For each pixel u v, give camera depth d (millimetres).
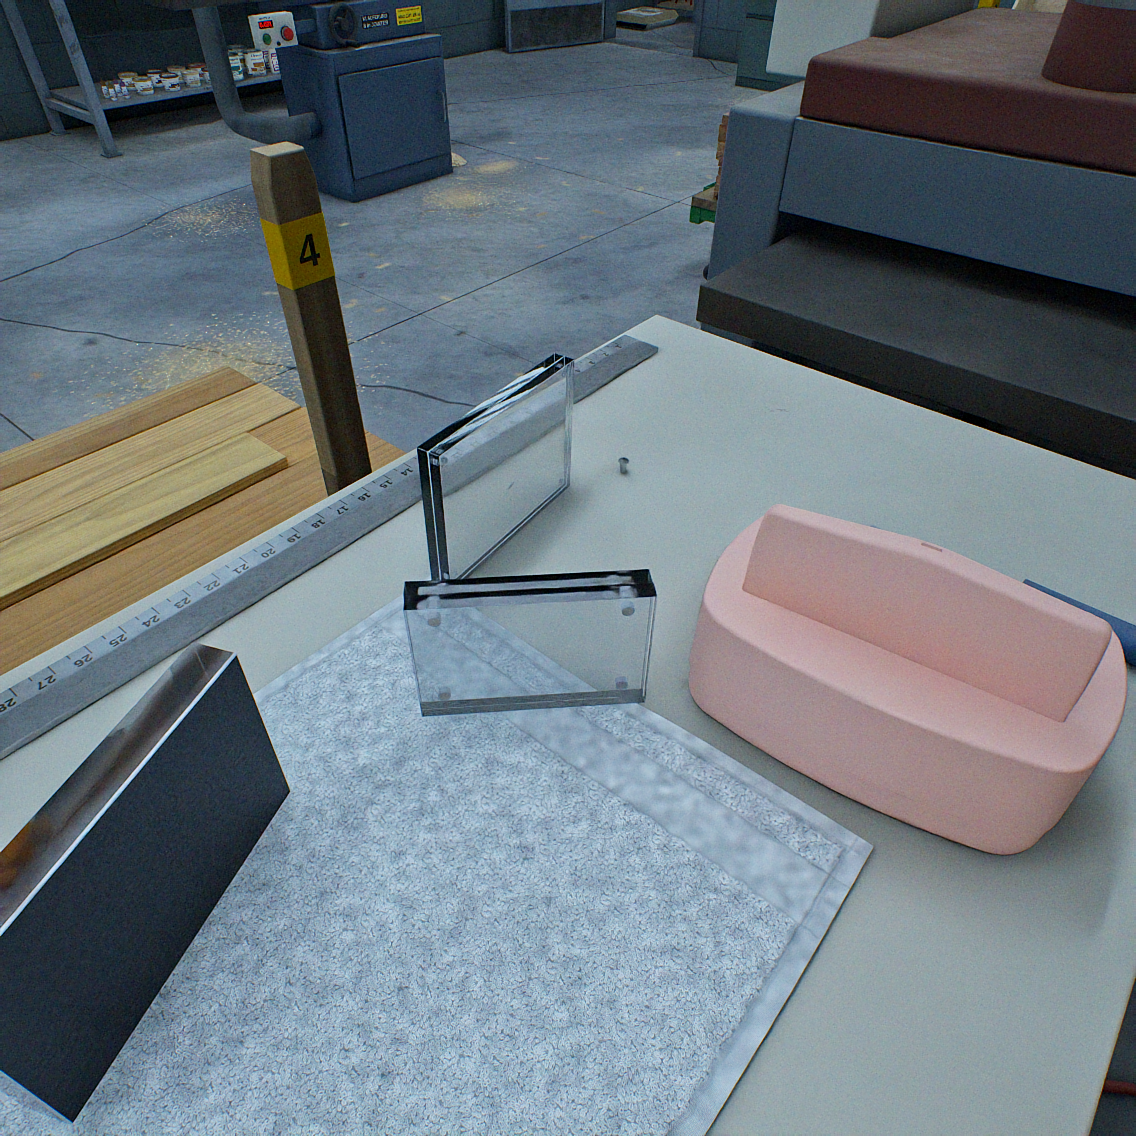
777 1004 410
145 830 373
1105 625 396
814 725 470
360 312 2998
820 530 446
